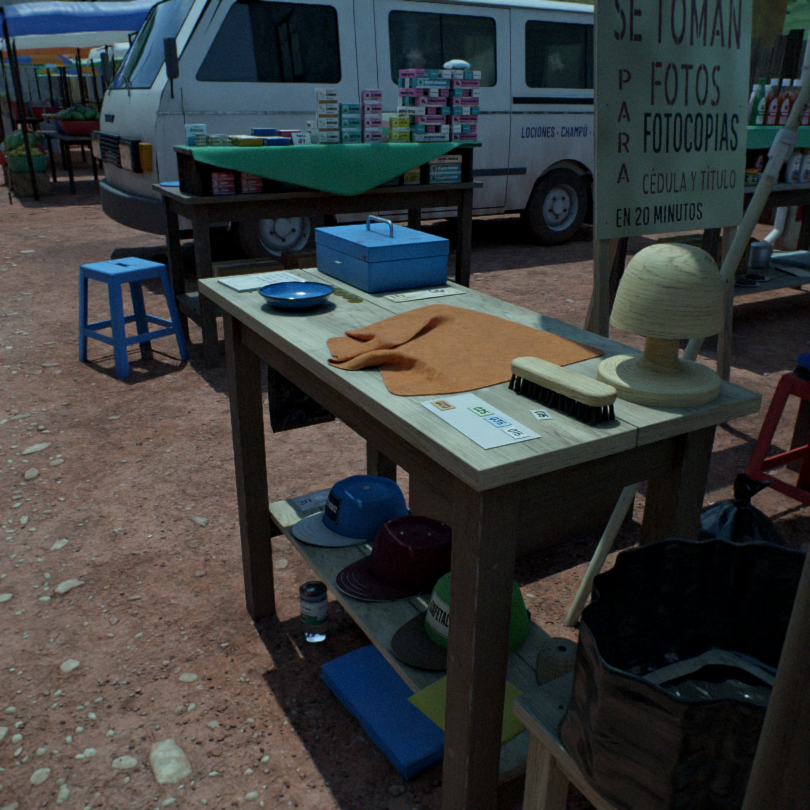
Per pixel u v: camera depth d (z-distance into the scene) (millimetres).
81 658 1688
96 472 2517
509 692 1210
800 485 2434
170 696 1582
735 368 3563
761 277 4184
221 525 2216
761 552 912
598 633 878
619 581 902
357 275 1498
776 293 4951
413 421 895
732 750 686
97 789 1364
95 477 2484
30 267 5482
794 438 2542
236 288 1477
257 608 1803
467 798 1017
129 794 1355
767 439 2157
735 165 2664
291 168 3280
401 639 1307
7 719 1518
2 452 2652
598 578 843
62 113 9531
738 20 2536
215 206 3258
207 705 1558
